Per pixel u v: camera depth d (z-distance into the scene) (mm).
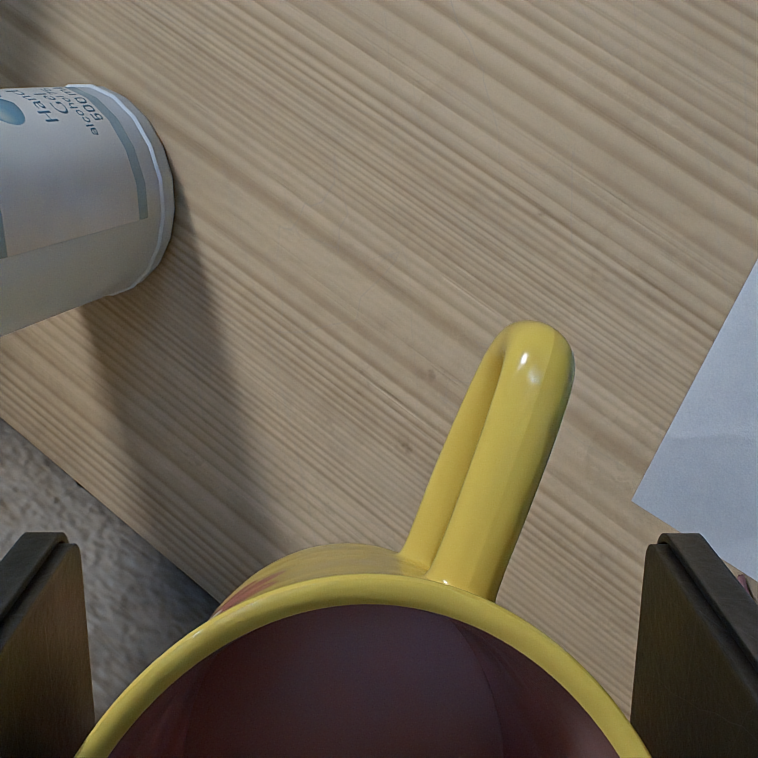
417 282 248
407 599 99
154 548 326
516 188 229
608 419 236
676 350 224
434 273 245
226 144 261
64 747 109
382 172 244
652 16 205
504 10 219
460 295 244
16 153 213
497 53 222
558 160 223
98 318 301
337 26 237
